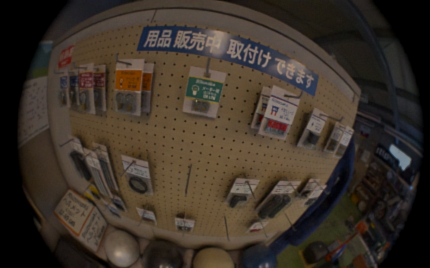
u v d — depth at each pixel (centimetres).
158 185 37.1
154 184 36.9
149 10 18.6
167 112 28.8
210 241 60.1
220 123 31.0
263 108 27.7
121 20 17.8
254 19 22.3
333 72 28.6
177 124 30.2
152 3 17.3
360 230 57.3
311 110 31.4
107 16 14.8
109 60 21.0
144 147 31.7
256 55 25.1
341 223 156.5
